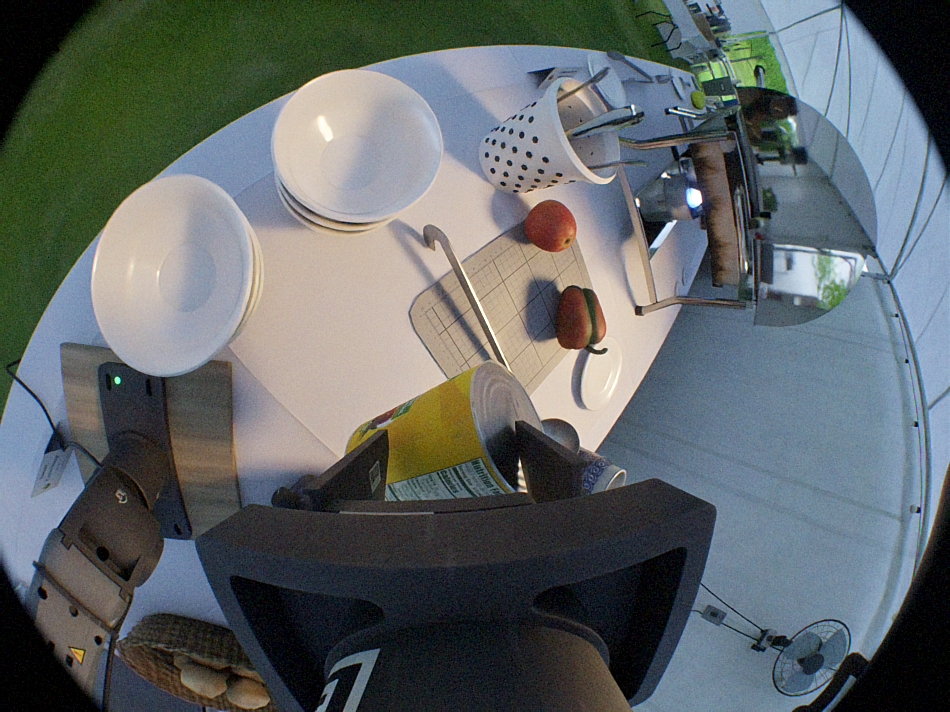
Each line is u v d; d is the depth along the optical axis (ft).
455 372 1.150
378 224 0.649
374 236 0.890
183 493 0.601
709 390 4.880
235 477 0.713
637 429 5.287
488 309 1.183
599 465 1.302
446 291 1.064
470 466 0.386
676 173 1.767
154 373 0.358
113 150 1.090
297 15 1.754
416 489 0.437
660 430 4.957
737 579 2.209
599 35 4.748
